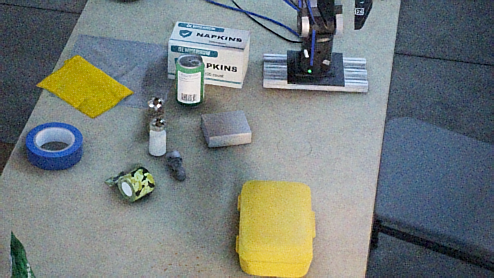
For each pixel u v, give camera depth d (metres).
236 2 3.233
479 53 4.369
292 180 2.674
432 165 3.146
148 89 2.927
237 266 2.466
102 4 3.219
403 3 4.623
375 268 3.521
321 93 2.923
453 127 4.035
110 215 2.581
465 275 3.502
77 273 2.446
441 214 3.007
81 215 2.580
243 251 2.414
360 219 2.578
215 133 2.748
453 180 3.107
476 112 4.100
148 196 2.629
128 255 2.488
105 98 2.896
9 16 4.529
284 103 2.891
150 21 3.158
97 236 2.530
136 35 3.108
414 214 3.000
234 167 2.707
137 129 2.809
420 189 3.072
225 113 2.806
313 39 2.867
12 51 4.353
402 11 4.579
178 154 2.696
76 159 2.706
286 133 2.802
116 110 2.864
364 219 2.578
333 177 2.683
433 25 4.507
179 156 2.692
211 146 2.755
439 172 3.126
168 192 2.639
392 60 3.039
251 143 2.773
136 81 2.952
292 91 2.928
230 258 2.483
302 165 2.714
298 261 2.407
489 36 4.454
